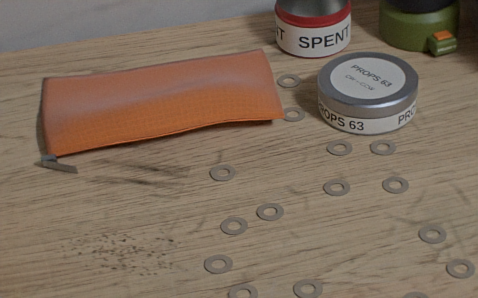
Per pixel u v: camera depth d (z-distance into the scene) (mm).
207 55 1137
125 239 938
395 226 936
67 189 990
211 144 1029
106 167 1011
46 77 1115
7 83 1116
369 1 1202
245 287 889
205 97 1032
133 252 926
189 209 963
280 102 1048
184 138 1037
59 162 1019
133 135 1013
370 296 877
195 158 1015
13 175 1008
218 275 902
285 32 1120
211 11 1207
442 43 1105
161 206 968
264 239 931
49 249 933
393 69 1051
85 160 1019
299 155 1012
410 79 1037
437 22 1109
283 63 1121
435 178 980
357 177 985
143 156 1020
